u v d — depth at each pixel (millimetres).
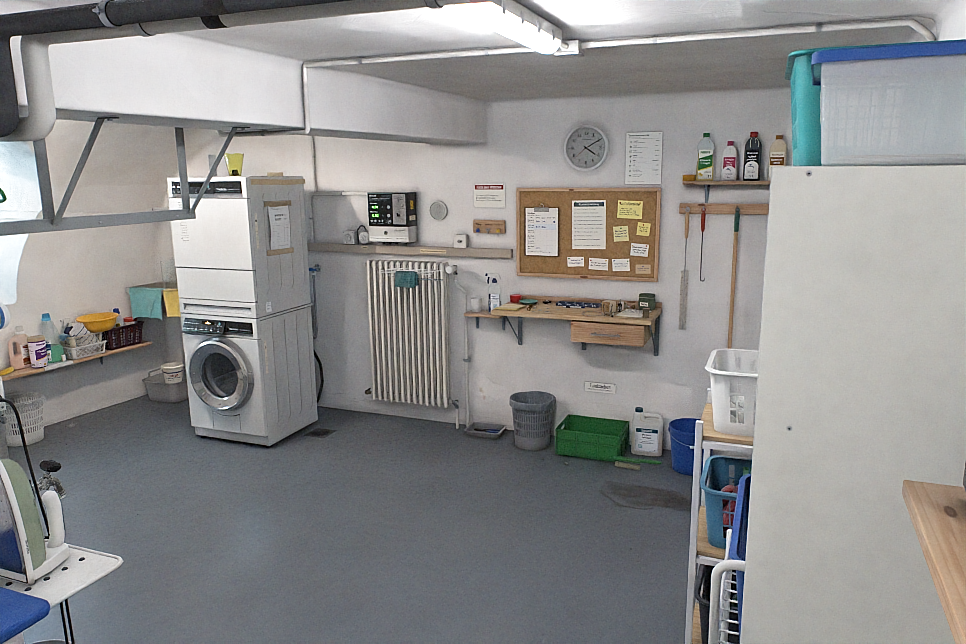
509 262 4783
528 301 4709
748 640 1211
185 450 4700
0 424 1910
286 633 2829
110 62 2055
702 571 2655
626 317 4205
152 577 3229
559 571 3244
